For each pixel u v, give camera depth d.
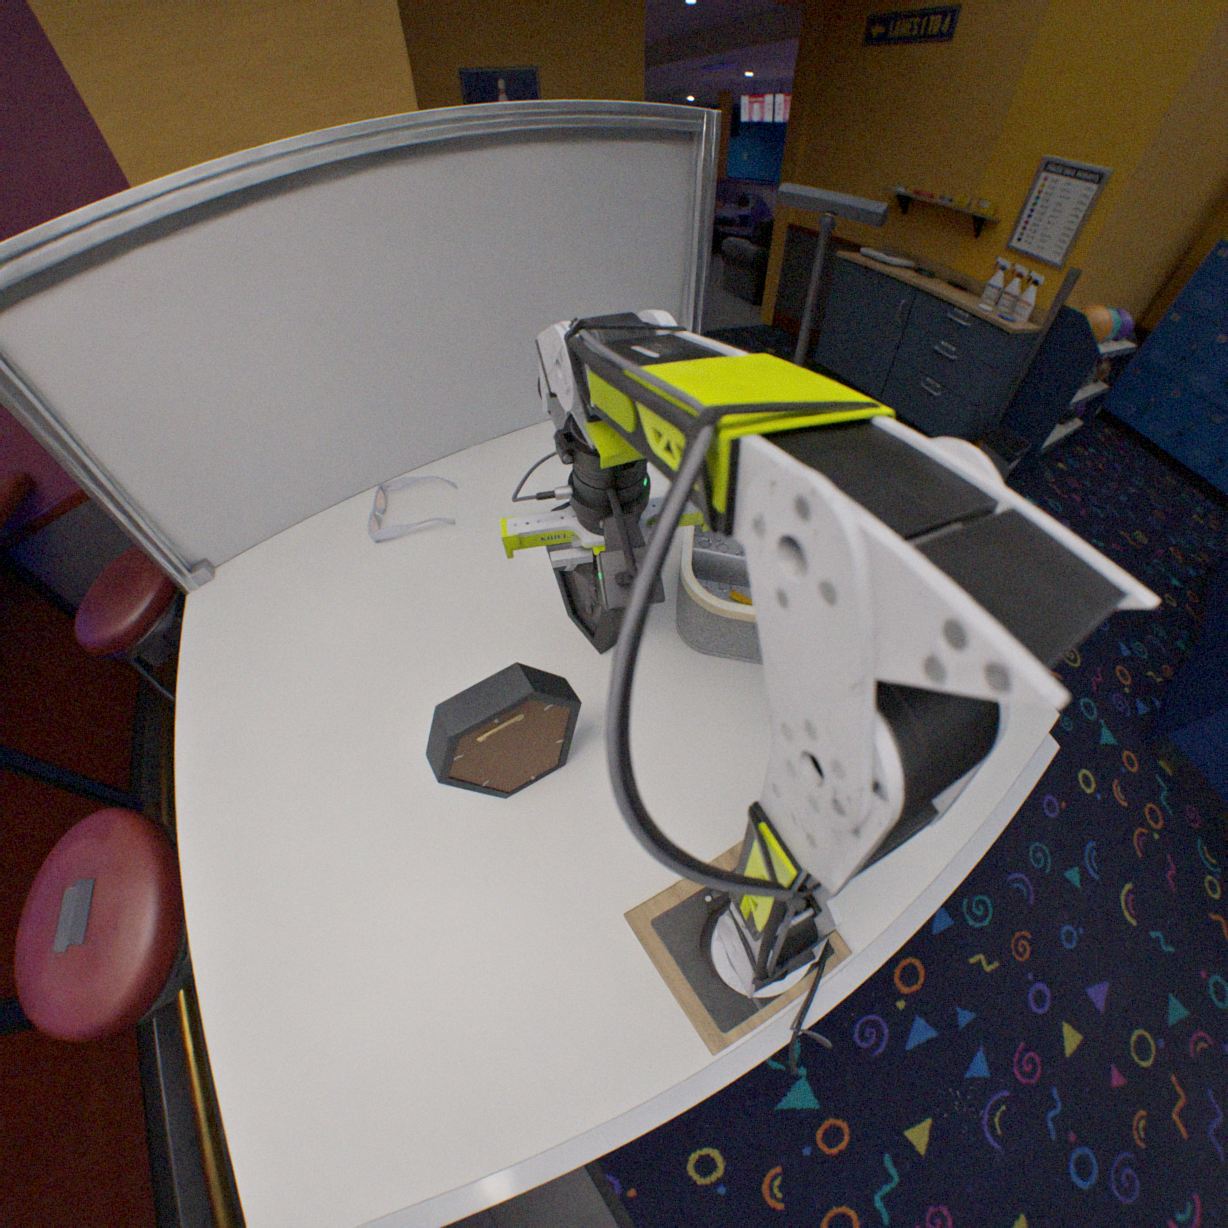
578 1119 0.298
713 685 0.581
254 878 0.427
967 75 1.154
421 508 0.798
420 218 0.520
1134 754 1.155
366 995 0.363
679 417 0.117
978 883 1.011
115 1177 0.392
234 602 0.689
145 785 1.078
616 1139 0.287
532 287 0.705
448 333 0.699
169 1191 0.453
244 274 0.443
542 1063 0.333
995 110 1.165
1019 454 1.819
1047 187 1.193
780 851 0.164
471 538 0.745
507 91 1.381
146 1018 0.364
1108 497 2.137
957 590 0.068
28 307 0.295
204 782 0.495
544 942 0.410
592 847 0.470
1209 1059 0.559
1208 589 1.577
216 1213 0.428
